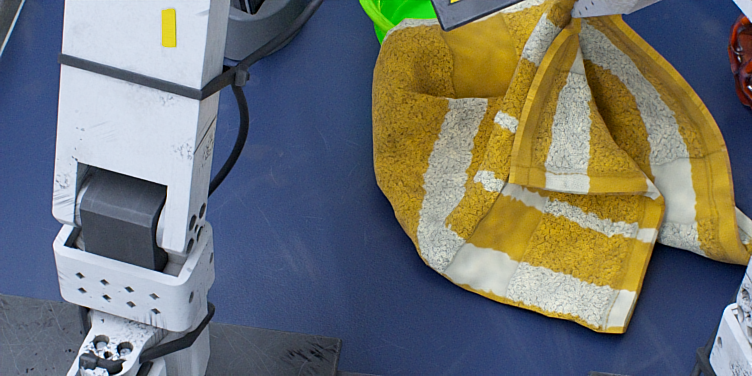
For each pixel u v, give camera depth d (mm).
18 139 857
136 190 601
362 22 925
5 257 803
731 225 788
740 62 871
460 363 769
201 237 622
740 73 869
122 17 564
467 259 792
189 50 563
